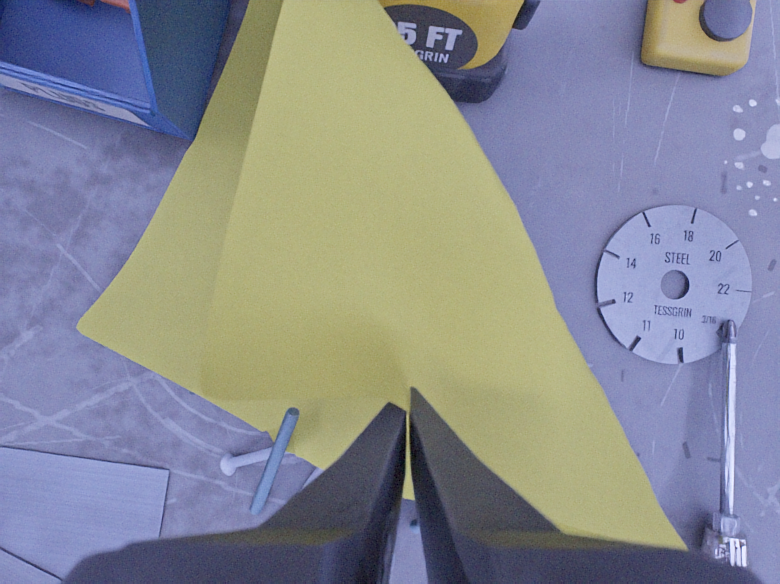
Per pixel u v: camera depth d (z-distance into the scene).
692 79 0.237
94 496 0.227
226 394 0.092
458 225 0.120
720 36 0.218
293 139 0.105
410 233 0.121
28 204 0.225
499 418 0.130
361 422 0.201
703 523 0.242
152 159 0.227
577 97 0.235
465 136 0.113
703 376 0.240
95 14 0.220
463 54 0.190
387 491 0.086
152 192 0.227
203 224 0.227
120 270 0.227
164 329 0.218
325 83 0.101
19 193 0.224
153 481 0.228
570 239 0.236
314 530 0.065
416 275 0.128
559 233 0.236
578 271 0.236
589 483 0.130
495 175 0.120
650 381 0.239
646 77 0.236
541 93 0.234
